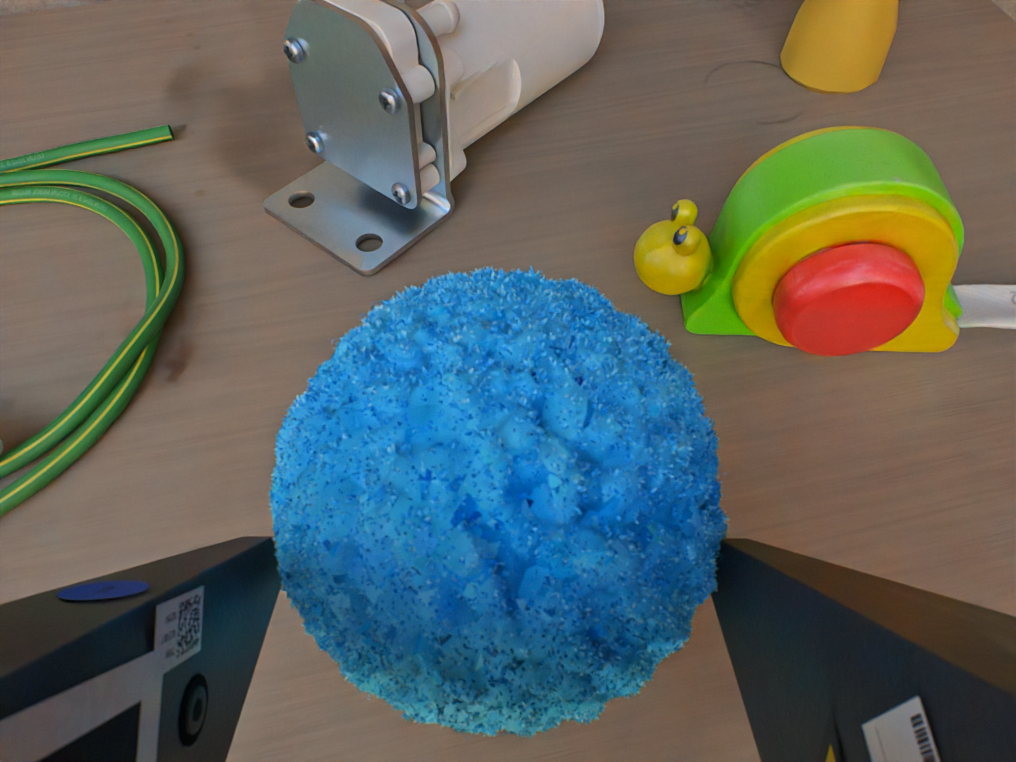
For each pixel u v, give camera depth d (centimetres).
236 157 30.5
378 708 18.2
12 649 6.1
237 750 17.8
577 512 9.1
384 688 11.1
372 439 9.5
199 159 30.5
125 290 26.4
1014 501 21.0
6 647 6.2
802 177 20.1
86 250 27.6
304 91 26.1
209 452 22.5
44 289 26.5
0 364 24.6
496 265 26.7
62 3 38.3
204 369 24.3
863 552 20.3
